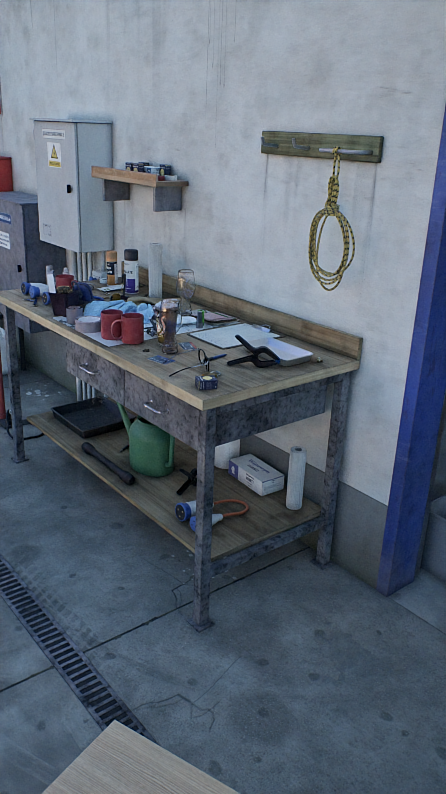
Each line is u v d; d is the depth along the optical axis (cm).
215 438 221.4
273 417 235.7
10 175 443.6
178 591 255.8
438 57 198.6
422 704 209.6
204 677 216.6
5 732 194.6
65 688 210.4
